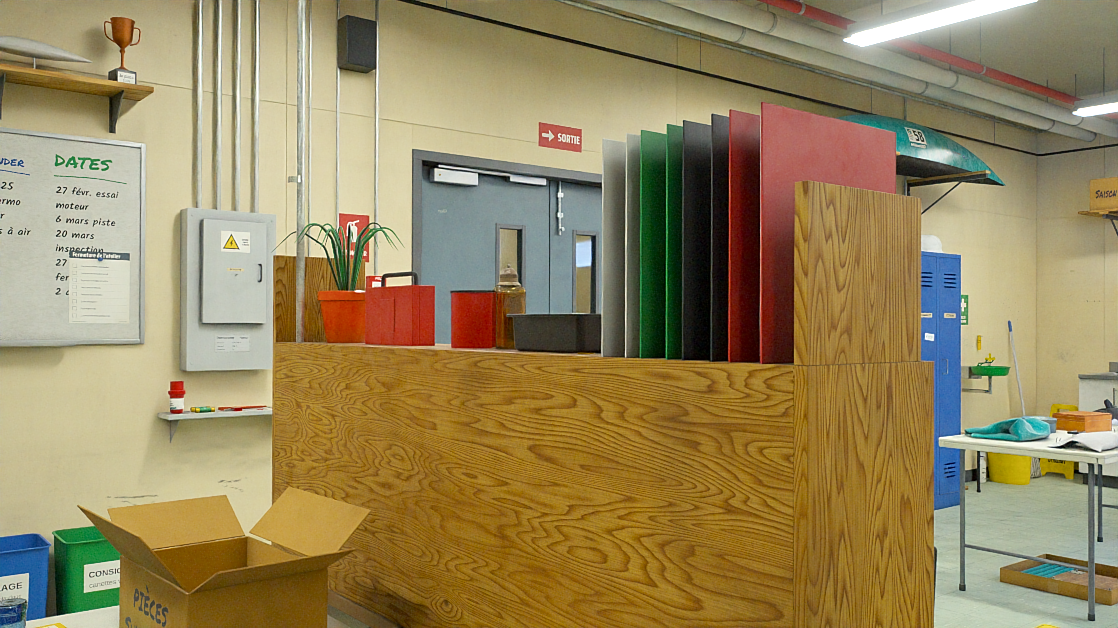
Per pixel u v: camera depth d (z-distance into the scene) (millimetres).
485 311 1695
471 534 1529
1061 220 8429
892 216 1122
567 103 5181
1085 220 8272
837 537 1053
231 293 3909
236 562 1694
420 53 4607
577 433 1322
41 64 3585
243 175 4064
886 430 1113
